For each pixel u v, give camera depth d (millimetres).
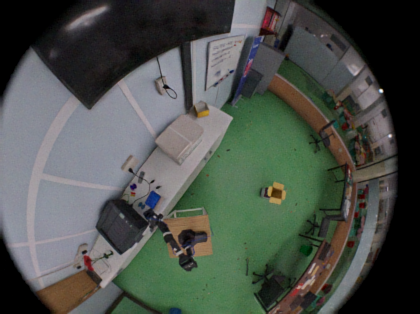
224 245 1621
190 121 887
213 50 679
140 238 849
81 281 503
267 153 1983
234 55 992
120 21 106
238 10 318
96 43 122
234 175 1897
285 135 2085
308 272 709
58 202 342
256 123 2142
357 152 1354
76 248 568
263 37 1121
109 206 748
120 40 178
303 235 1412
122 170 850
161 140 851
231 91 2071
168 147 837
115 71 272
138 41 232
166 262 1548
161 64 497
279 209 1727
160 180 1032
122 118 561
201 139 1041
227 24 396
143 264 1520
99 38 114
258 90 2299
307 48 1885
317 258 759
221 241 1641
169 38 310
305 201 1724
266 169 1911
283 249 1510
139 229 726
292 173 1880
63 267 337
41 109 116
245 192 1826
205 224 1062
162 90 626
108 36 131
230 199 1806
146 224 869
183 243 913
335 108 2498
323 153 1985
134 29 172
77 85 181
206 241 971
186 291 1366
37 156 165
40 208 204
